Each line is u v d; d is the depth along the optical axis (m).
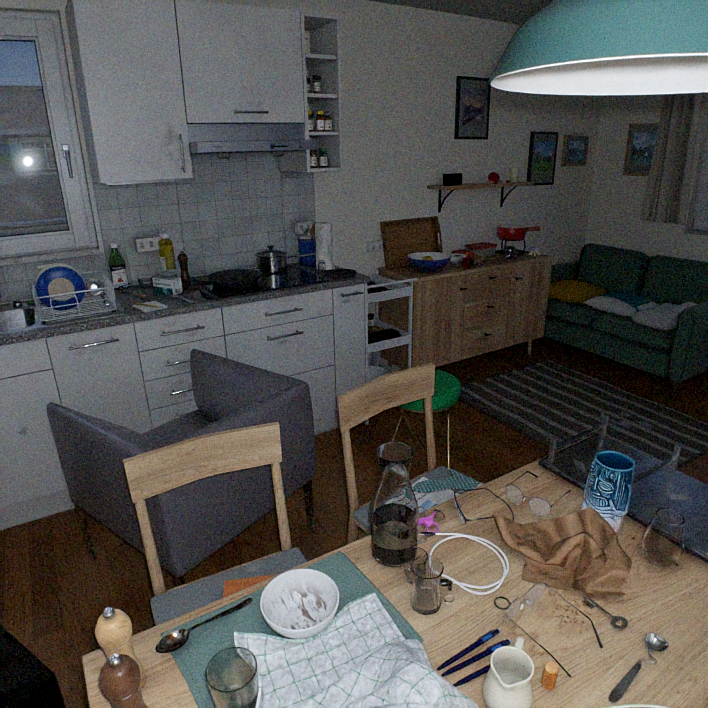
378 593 0.992
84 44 2.032
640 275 3.926
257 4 2.648
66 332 2.095
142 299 2.467
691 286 3.588
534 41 0.487
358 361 2.966
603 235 4.483
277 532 2.263
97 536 2.246
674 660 0.835
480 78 3.486
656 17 0.409
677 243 3.953
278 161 2.962
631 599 0.959
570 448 1.415
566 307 3.906
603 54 0.427
